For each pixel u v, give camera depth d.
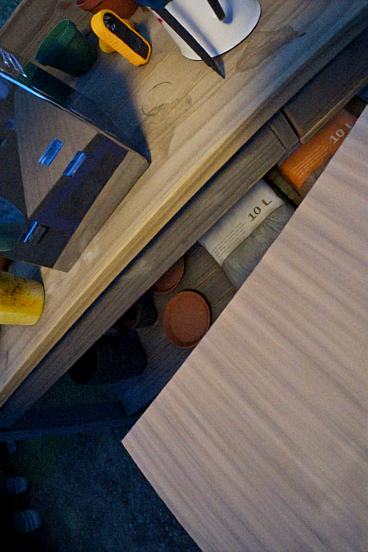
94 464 1.516
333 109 0.448
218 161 0.379
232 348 0.323
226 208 0.511
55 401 1.777
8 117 0.281
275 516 0.258
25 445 1.890
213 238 0.930
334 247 0.286
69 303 0.453
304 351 0.282
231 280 0.911
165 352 1.056
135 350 1.055
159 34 0.480
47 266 0.436
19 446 1.929
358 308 0.263
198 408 0.329
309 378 0.275
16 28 0.591
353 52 0.376
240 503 0.279
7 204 0.095
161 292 1.088
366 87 0.832
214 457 0.307
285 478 0.263
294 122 0.435
